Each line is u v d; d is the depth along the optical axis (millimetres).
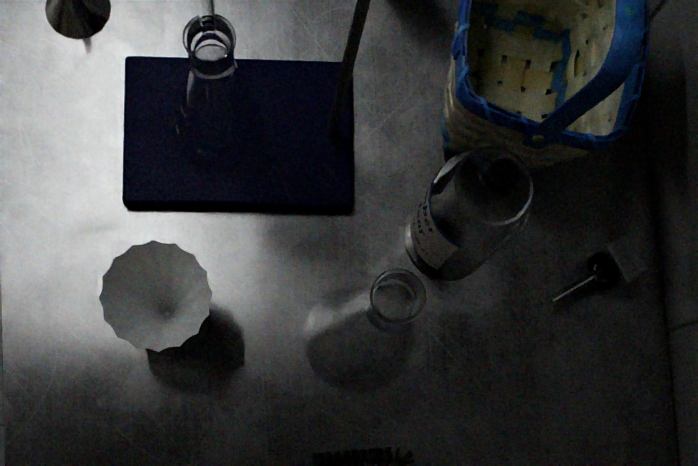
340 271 659
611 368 671
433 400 657
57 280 641
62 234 644
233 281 652
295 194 647
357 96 673
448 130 636
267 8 673
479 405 659
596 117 607
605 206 682
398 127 674
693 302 636
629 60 449
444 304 664
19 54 654
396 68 678
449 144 645
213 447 640
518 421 661
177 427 639
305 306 655
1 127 648
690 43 615
